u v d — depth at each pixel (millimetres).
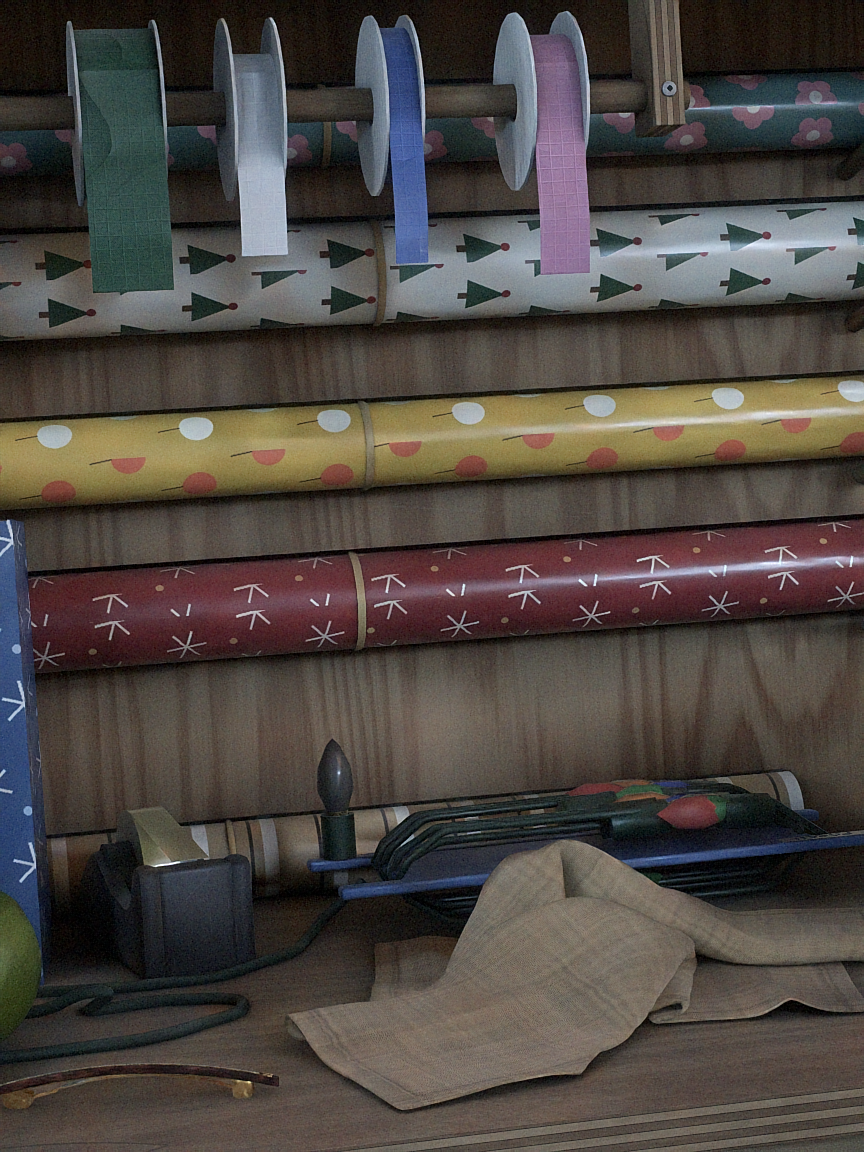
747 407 1310
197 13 1291
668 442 1302
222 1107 837
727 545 1308
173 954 1071
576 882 1004
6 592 1071
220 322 1252
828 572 1314
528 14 1329
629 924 953
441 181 1321
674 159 1349
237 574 1255
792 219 1307
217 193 1295
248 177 1047
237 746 1305
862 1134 815
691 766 1360
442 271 1261
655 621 1310
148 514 1291
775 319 1364
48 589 1233
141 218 1024
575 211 1072
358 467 1267
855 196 1340
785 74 1327
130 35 1040
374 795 1321
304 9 1303
